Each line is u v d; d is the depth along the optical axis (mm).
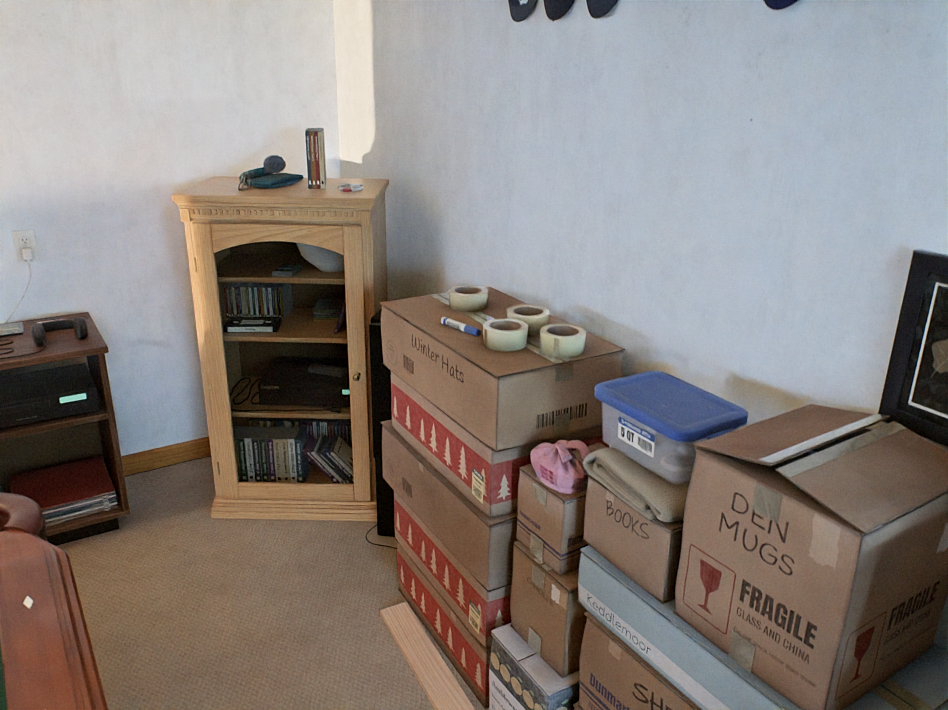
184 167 2996
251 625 2393
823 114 1438
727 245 1676
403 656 2279
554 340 1846
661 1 1710
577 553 1768
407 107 2747
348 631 2374
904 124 1319
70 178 2802
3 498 1536
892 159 1346
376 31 2840
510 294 2410
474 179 2466
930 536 1228
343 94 3173
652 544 1484
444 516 2094
